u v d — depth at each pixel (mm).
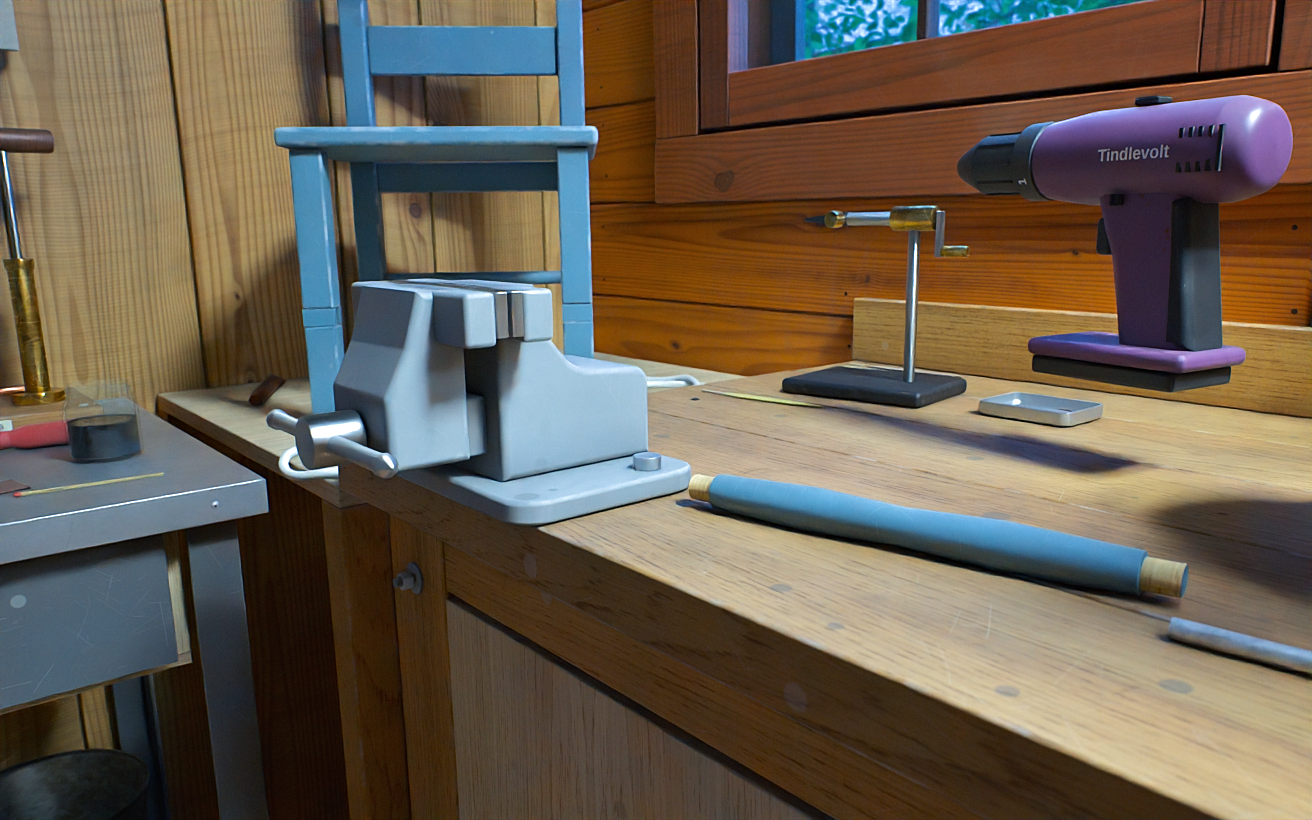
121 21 1101
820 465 643
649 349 1423
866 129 1052
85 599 730
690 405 855
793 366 1209
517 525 539
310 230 931
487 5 1381
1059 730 310
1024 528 440
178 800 1273
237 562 798
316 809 1400
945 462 647
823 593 425
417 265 1373
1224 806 269
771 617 401
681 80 1263
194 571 778
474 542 582
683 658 441
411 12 1312
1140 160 563
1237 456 652
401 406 508
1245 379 797
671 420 792
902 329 1050
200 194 1180
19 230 1069
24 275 994
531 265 1492
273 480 1289
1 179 1054
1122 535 496
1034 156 630
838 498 495
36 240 1081
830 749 421
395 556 753
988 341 973
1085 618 395
